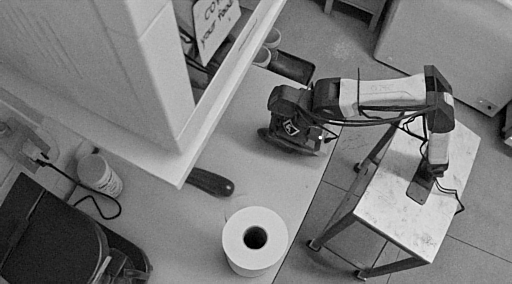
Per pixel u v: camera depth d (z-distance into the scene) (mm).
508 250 1431
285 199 953
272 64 1902
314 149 913
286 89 795
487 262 1430
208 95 426
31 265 593
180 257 907
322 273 1541
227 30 378
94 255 599
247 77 1120
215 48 369
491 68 1492
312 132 911
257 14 474
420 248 884
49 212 637
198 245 918
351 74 1973
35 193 650
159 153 451
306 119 822
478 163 1674
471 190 1616
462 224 1546
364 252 1561
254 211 668
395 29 1706
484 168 1657
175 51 302
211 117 466
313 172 978
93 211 974
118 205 945
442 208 925
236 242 646
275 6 538
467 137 1010
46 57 375
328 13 2157
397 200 954
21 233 606
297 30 2126
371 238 1585
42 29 312
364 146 1788
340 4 2199
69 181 1015
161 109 333
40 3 268
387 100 680
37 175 865
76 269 588
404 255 1527
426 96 626
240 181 984
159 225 947
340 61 2014
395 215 936
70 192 1041
